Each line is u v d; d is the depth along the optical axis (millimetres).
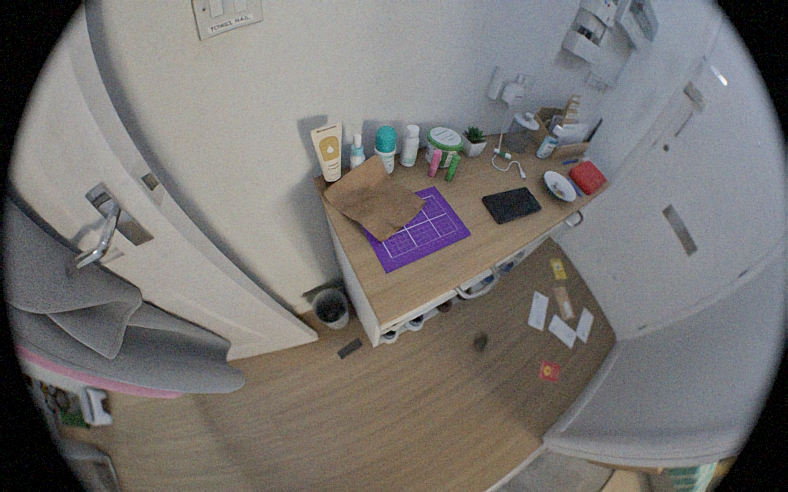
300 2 192
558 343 1127
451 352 1069
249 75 247
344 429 835
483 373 1026
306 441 777
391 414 896
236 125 300
